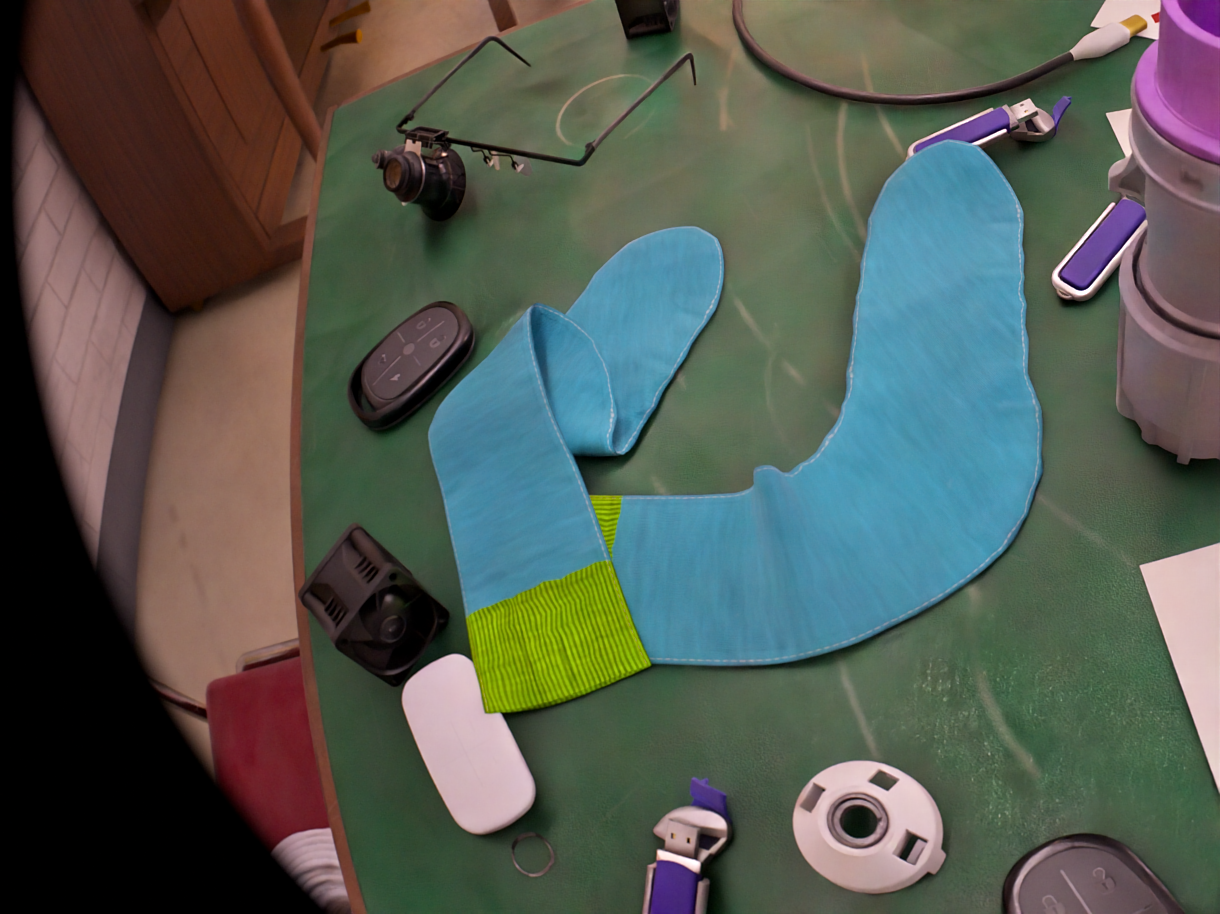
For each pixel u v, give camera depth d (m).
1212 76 0.202
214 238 1.142
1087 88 0.453
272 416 1.062
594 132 0.437
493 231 0.385
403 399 0.302
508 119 0.447
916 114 0.441
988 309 0.351
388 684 0.217
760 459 0.305
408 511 0.275
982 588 0.272
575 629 0.246
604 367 0.325
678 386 0.327
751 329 0.348
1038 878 0.194
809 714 0.238
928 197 0.395
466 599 0.249
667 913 0.175
